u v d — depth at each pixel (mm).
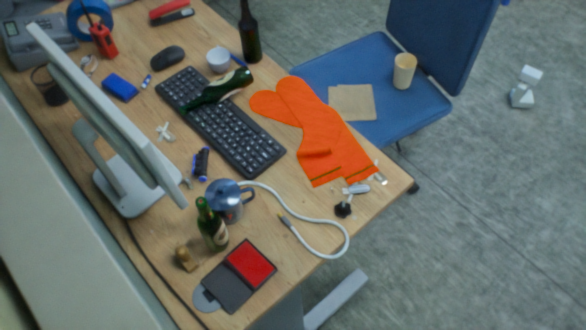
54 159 1100
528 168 2125
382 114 1720
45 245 693
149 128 1395
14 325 623
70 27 1531
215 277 1143
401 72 1701
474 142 2209
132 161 1002
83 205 921
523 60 2476
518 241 1941
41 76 1436
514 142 2202
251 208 1243
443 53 1684
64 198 735
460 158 2165
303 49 2568
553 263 1885
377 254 1931
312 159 1313
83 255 683
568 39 2549
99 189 1288
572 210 2007
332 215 1225
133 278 816
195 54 1552
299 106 1414
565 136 2211
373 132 1686
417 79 1815
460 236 1961
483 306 1805
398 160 2170
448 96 2362
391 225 1998
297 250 1176
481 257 1910
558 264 1882
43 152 868
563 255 1902
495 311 1793
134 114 1425
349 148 1331
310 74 1850
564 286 1834
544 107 2306
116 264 677
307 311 1817
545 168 2122
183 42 1584
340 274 1892
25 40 1481
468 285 1850
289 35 2630
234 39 1583
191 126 1393
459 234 1966
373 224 2003
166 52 1508
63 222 712
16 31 1549
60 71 1077
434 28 1679
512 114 2289
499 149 2184
